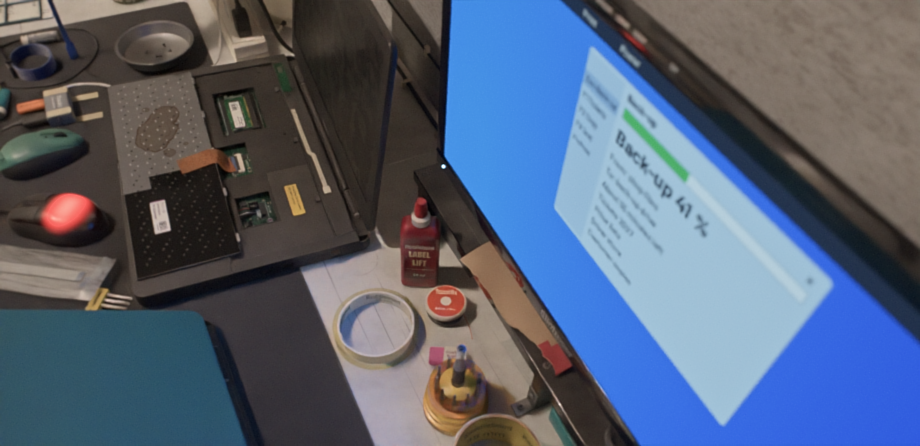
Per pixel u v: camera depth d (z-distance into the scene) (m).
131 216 0.777
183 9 1.102
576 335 0.558
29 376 0.547
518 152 0.552
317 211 0.809
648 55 0.369
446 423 0.643
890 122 0.365
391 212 0.841
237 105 0.932
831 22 0.378
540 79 0.485
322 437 0.646
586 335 0.542
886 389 0.296
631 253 0.446
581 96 0.443
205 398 0.622
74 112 0.929
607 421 0.598
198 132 0.876
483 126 0.600
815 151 0.414
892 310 0.281
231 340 0.710
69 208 0.770
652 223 0.415
